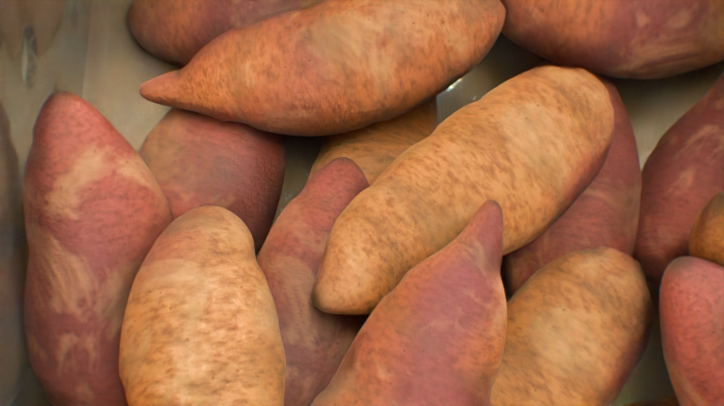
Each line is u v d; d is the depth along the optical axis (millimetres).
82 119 503
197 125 582
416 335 477
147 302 479
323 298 501
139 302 482
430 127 608
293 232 538
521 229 529
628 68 586
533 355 520
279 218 550
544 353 519
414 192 516
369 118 564
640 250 586
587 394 521
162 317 474
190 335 468
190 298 474
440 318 475
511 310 537
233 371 469
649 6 569
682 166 580
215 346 469
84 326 508
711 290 486
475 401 480
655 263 581
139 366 477
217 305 474
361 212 514
